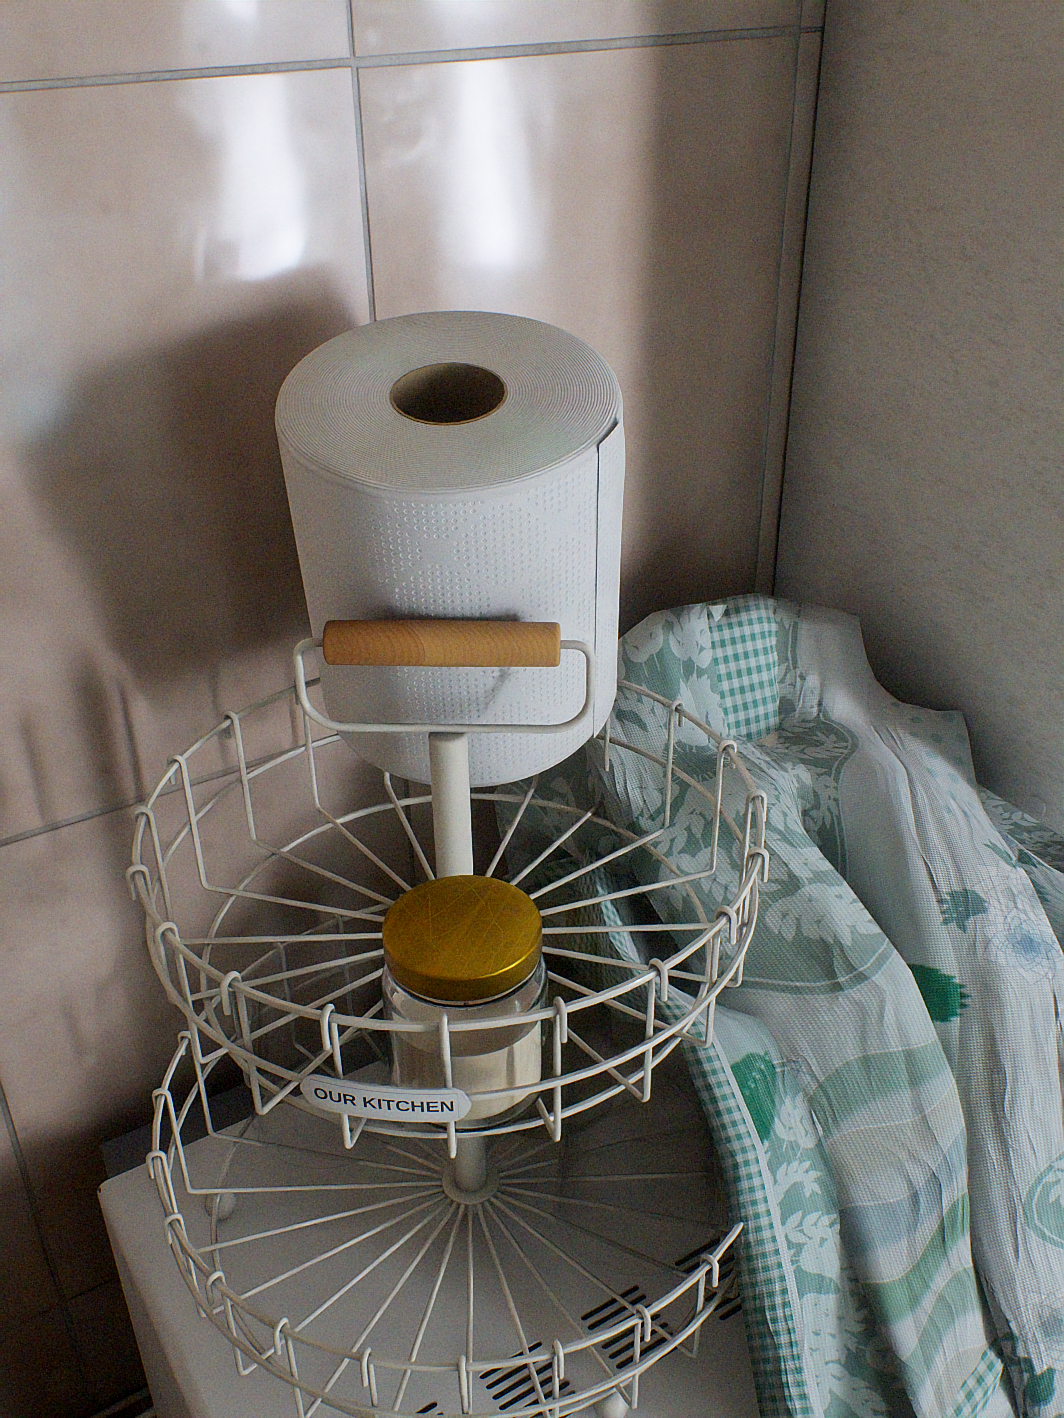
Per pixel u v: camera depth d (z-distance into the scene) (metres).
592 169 0.675
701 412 0.782
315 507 0.524
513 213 0.662
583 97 0.655
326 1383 0.600
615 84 0.661
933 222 0.683
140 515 0.628
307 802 0.754
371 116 0.604
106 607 0.639
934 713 0.758
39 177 0.543
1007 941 0.659
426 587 0.523
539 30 0.628
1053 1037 0.637
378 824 0.789
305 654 0.710
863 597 0.806
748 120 0.711
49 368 0.578
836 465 0.794
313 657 0.714
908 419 0.736
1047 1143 0.624
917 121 0.674
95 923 0.714
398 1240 0.663
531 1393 0.630
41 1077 0.740
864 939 0.638
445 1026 0.458
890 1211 0.608
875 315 0.734
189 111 0.562
